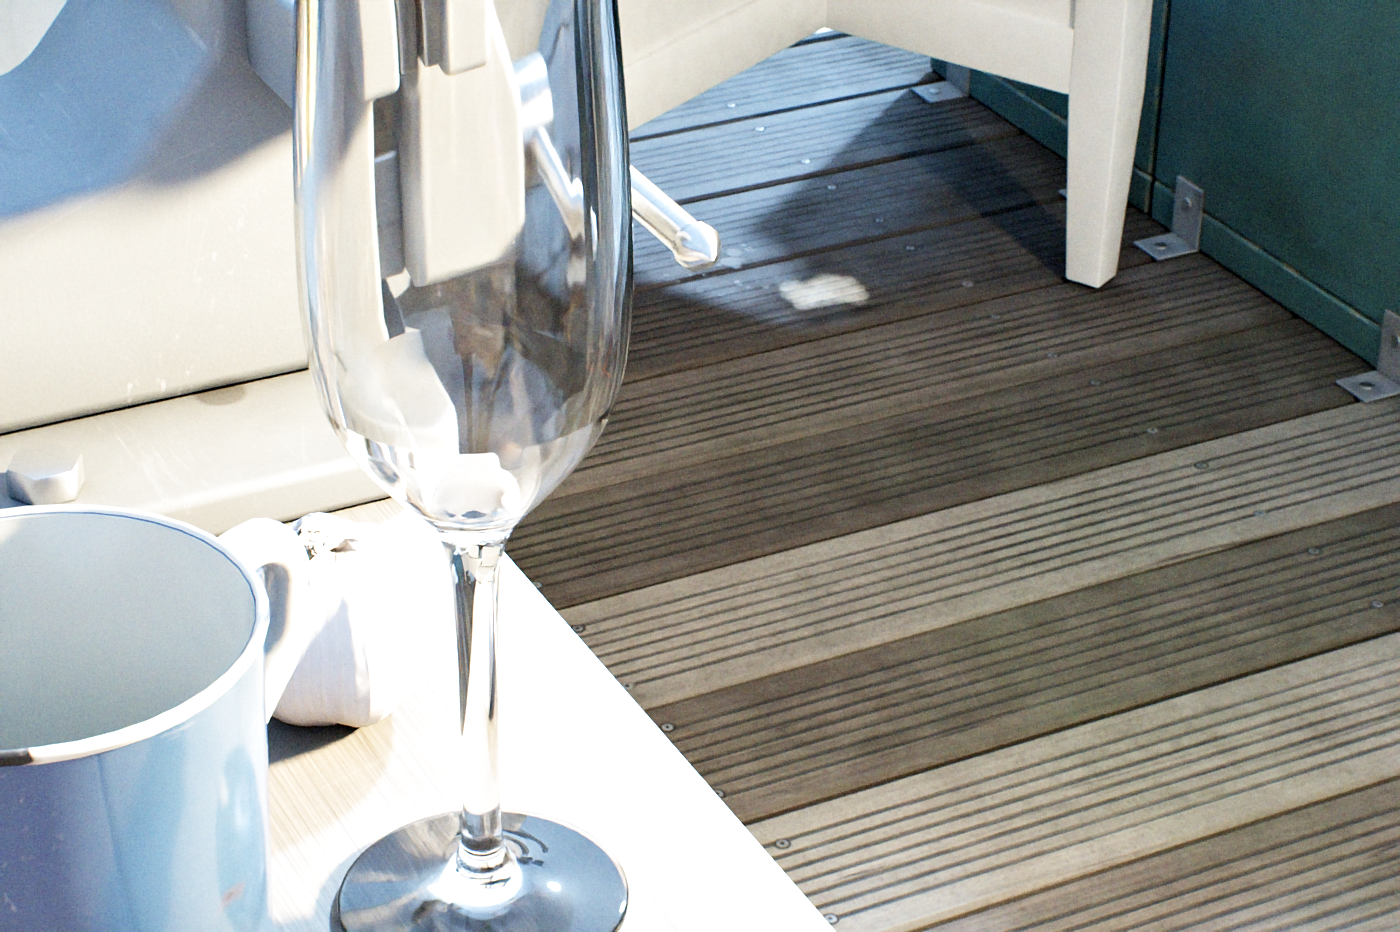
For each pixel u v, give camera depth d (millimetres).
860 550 2389
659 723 2182
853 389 2617
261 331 777
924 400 2602
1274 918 2005
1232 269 2812
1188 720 2197
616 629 2287
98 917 552
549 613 720
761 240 2865
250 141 752
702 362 2658
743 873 636
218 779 558
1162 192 2886
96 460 750
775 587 2341
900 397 2606
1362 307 2654
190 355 771
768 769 2136
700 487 2469
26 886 545
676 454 2516
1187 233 2858
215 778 557
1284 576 2365
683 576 2361
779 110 3129
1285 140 2700
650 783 663
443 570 736
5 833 539
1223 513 2446
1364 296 2648
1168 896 2022
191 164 748
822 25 2826
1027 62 2718
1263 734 2184
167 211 750
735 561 2378
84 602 609
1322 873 2047
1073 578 2358
